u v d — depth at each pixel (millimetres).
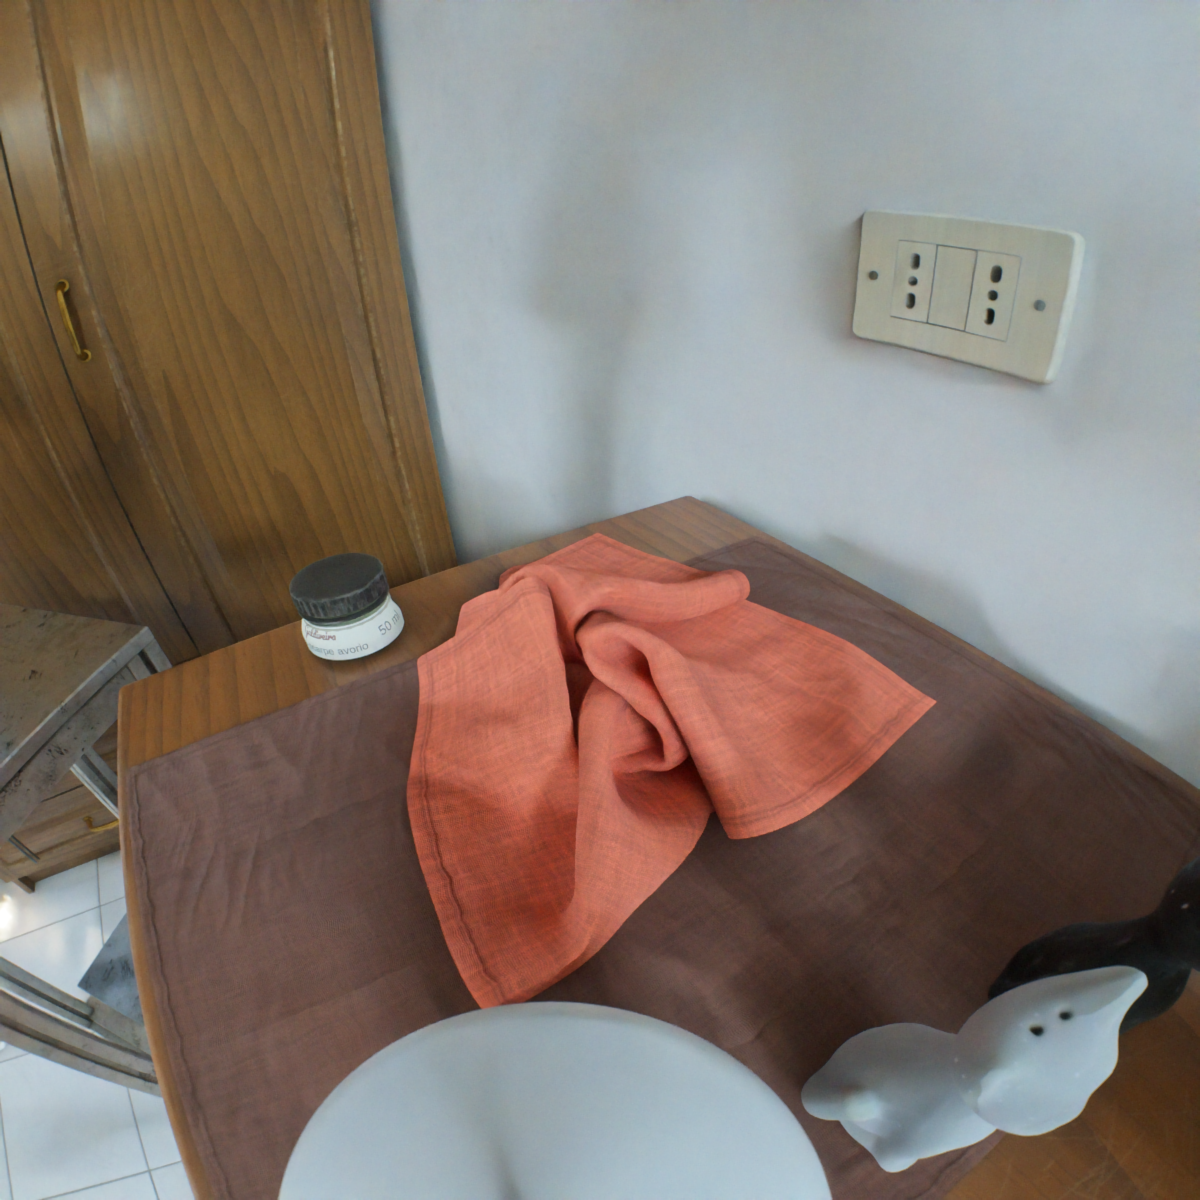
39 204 475
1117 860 197
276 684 320
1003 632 312
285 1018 171
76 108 427
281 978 184
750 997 176
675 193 364
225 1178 122
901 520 345
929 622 339
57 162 457
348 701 305
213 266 655
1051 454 248
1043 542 271
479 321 707
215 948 192
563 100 396
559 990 183
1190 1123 106
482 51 436
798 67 238
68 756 407
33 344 573
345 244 736
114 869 1072
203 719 298
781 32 229
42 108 401
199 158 555
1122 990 73
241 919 203
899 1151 113
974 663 304
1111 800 221
